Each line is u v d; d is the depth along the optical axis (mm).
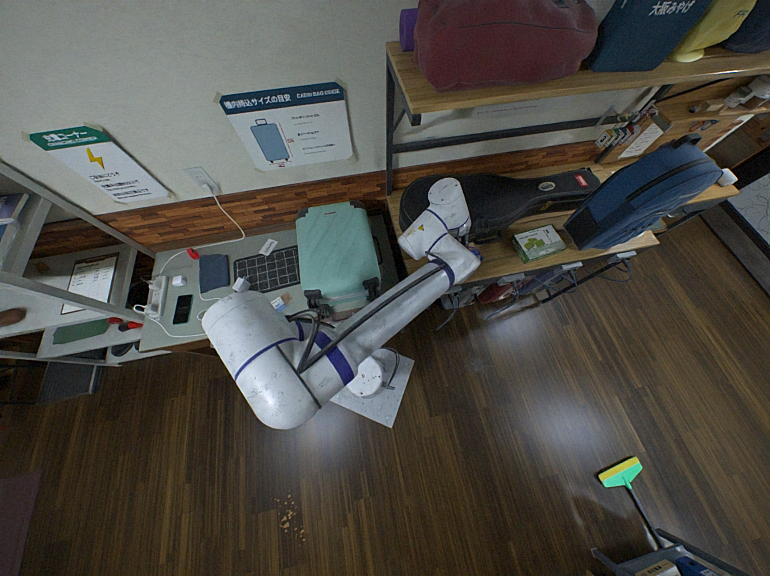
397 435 1574
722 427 1598
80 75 627
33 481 1453
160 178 934
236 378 421
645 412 1633
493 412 1630
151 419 1596
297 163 986
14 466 1483
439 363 1751
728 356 1782
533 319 1884
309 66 718
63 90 645
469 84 575
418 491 1459
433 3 496
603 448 1551
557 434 1581
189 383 1685
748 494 1455
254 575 1306
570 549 1357
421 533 1383
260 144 883
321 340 463
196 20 586
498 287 1552
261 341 430
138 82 666
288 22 624
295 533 1378
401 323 556
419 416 1618
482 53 514
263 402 393
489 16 468
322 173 1074
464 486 1470
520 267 1062
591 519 1410
